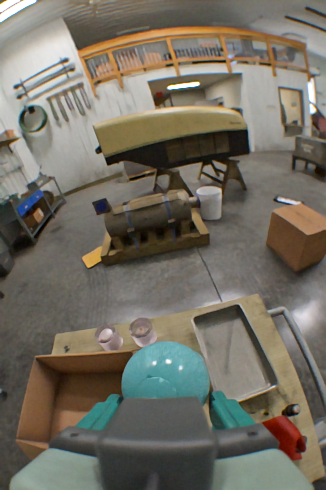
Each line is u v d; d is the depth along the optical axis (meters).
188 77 3.443
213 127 1.960
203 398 0.126
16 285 2.490
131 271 1.922
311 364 0.316
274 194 2.277
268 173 2.936
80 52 2.468
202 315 0.486
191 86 4.664
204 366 0.143
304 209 1.229
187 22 2.489
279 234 1.358
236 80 3.202
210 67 2.816
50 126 4.058
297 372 0.814
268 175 2.859
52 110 3.644
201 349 0.417
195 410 0.052
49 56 2.468
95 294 1.838
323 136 1.859
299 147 2.362
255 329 0.435
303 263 1.232
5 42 1.676
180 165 2.357
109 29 2.686
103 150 2.108
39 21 1.426
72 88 3.249
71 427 0.074
